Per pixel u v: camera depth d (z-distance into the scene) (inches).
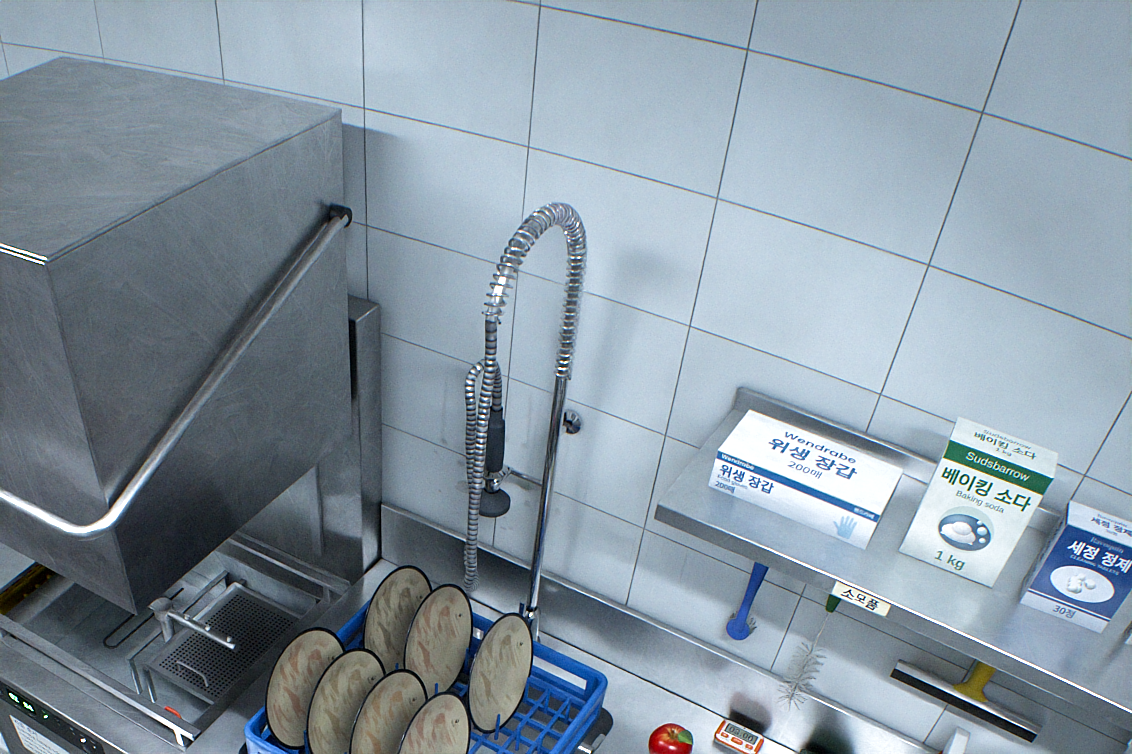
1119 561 45.10
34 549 66.20
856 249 49.54
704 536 53.64
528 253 61.04
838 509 51.13
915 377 52.28
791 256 51.84
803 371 55.97
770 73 45.95
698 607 72.60
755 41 45.28
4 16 70.38
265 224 56.69
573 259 56.44
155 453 57.30
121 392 53.66
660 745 72.60
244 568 92.21
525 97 54.03
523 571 79.60
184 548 64.98
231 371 59.01
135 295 51.08
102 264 48.21
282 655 69.55
